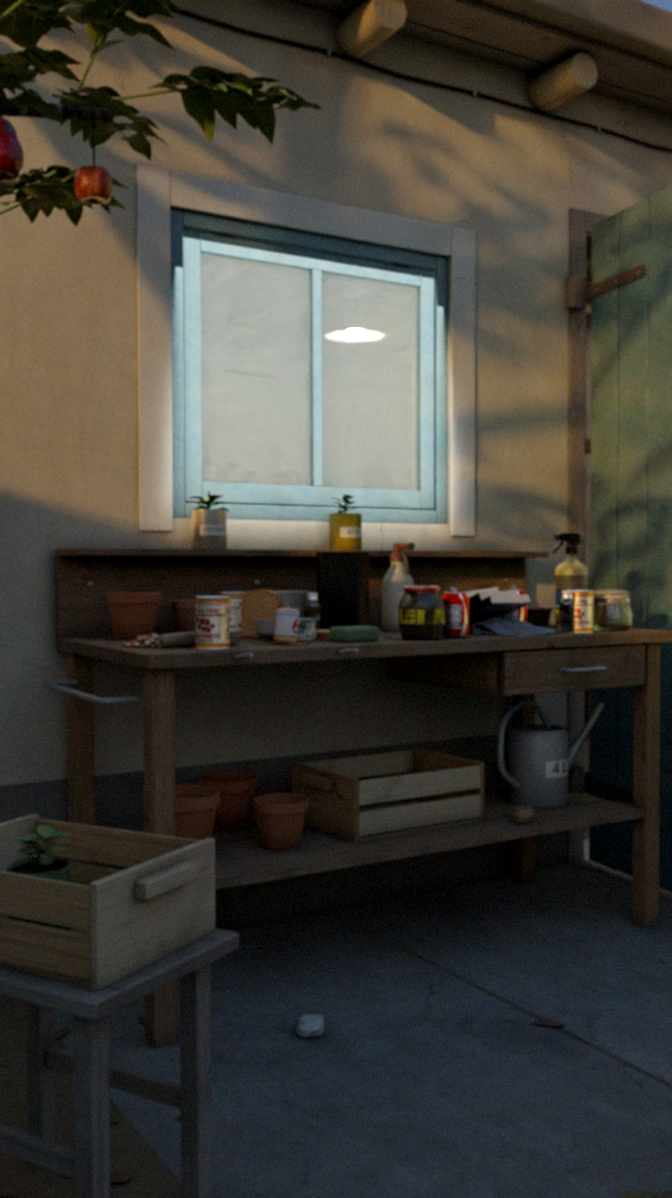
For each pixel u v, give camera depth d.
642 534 3.288
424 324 3.273
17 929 1.478
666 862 3.202
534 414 3.479
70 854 1.775
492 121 3.363
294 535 3.039
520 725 3.101
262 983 2.566
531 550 3.486
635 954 2.751
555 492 3.533
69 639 2.633
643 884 2.954
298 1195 1.699
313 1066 2.138
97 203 1.765
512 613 2.919
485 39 3.210
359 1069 2.125
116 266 2.755
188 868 1.553
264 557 2.956
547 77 3.350
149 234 2.791
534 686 2.701
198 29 2.854
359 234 3.116
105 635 2.730
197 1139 1.619
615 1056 2.180
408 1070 2.120
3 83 1.393
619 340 3.381
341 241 3.106
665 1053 2.191
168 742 2.220
